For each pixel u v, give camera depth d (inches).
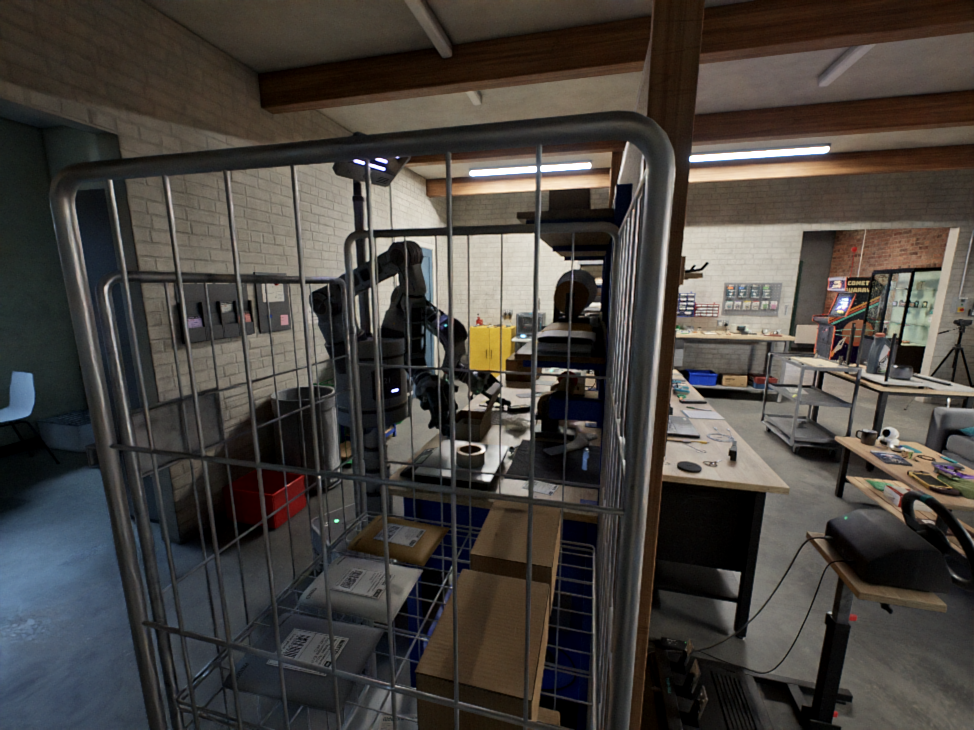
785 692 62.70
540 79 98.30
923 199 203.69
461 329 66.39
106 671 65.83
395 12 87.56
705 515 71.37
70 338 164.89
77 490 123.68
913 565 44.76
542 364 46.19
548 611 31.73
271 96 113.13
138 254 85.86
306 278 39.13
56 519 108.39
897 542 45.90
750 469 70.76
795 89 121.37
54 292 159.29
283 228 125.07
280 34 95.35
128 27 82.00
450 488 18.58
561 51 93.70
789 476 133.93
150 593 26.57
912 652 69.61
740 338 214.65
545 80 98.77
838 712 59.77
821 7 81.09
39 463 142.28
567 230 39.44
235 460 21.47
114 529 24.31
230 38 96.94
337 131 148.27
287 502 38.26
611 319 39.93
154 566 26.46
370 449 80.60
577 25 91.78
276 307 123.30
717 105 132.25
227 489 105.63
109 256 94.02
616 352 34.24
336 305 69.84
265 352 120.59
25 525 105.66
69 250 21.37
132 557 25.02
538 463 59.84
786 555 94.61
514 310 264.48
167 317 92.33
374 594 35.89
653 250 14.40
